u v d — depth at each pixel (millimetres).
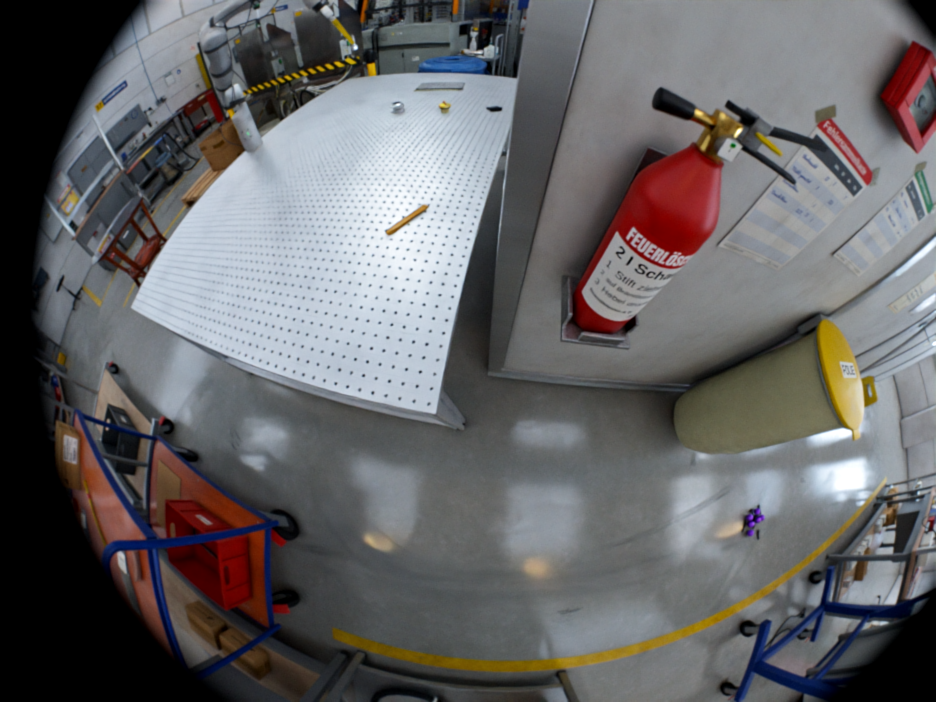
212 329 351
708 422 836
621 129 264
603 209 380
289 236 498
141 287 310
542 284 573
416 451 977
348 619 514
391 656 454
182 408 702
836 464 1112
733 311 587
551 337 815
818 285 429
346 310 439
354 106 899
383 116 841
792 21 77
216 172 1473
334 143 715
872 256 287
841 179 204
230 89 414
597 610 706
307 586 543
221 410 802
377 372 399
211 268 413
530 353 955
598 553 855
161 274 356
